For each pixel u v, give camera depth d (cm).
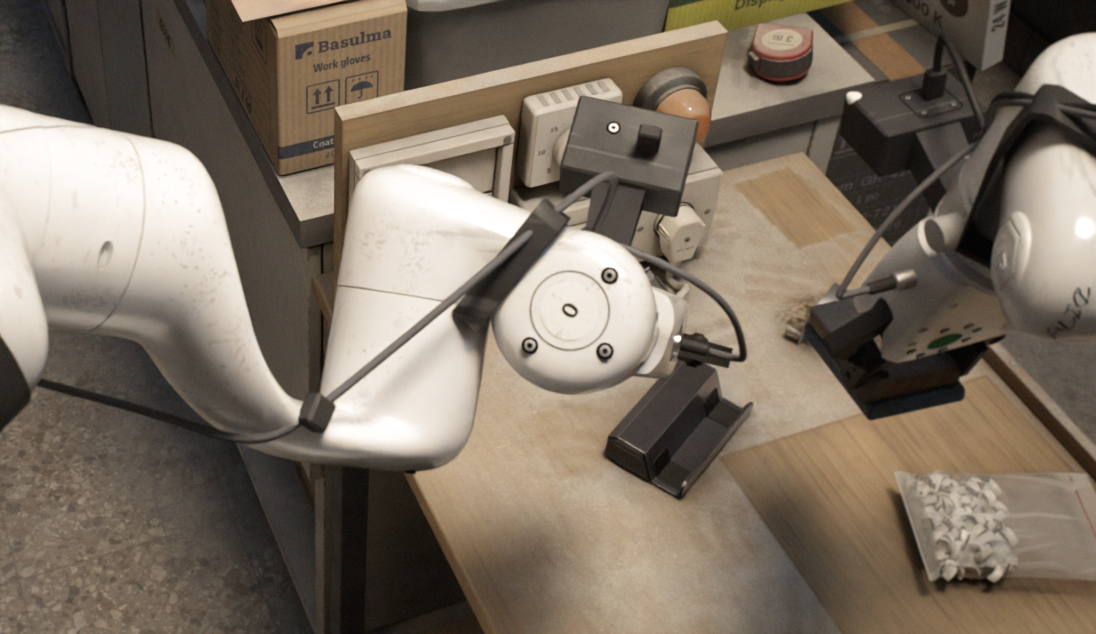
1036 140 73.9
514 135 128.2
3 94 288.2
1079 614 116.3
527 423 130.1
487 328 74.0
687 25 161.7
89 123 281.8
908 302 88.2
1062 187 71.2
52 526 215.9
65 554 212.5
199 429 69.1
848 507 123.6
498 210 72.3
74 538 214.4
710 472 126.2
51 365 238.2
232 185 171.8
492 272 70.7
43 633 203.3
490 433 129.3
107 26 229.2
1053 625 115.6
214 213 64.3
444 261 71.6
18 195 59.0
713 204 139.4
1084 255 69.4
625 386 133.1
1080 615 116.2
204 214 63.9
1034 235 71.1
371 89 144.3
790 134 160.1
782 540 121.3
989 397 132.1
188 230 63.3
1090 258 69.4
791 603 117.0
